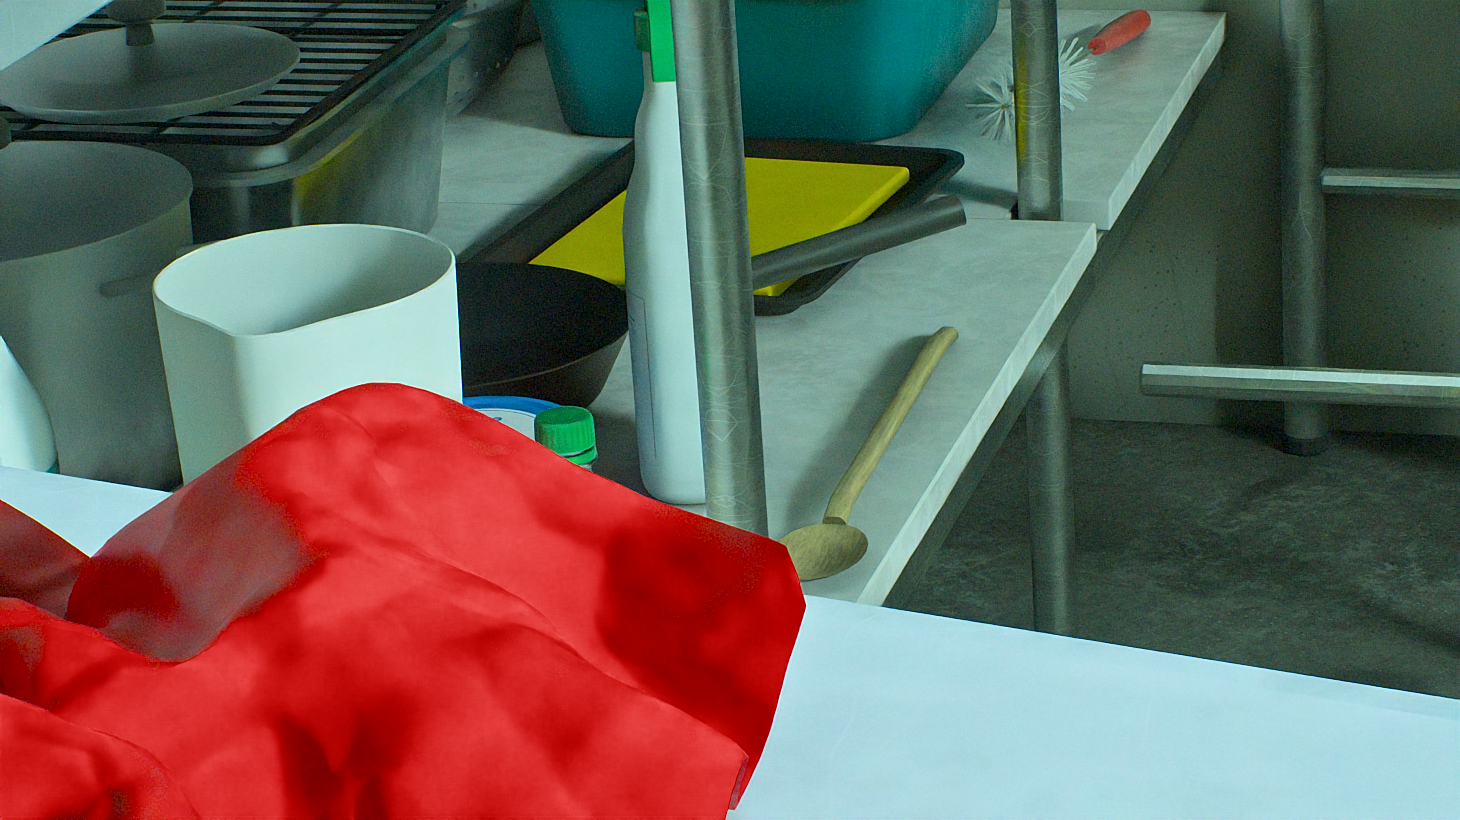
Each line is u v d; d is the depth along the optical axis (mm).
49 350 1963
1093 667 412
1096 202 2416
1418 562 2666
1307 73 2755
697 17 1691
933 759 394
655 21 1892
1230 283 2887
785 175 2452
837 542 1914
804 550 1910
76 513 471
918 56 2543
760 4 2522
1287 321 2831
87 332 1971
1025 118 2375
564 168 2546
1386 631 2563
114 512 471
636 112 2586
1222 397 2425
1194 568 2680
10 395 1652
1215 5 2812
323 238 1690
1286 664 2525
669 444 1968
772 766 394
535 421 1744
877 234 2156
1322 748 390
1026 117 2375
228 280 1680
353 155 2267
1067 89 2530
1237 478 2829
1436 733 392
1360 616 2588
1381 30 2785
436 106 2398
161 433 2022
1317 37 2748
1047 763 391
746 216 1734
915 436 2055
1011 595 2656
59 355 1966
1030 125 2375
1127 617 2610
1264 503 2781
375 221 2325
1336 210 2844
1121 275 2909
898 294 2271
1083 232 2357
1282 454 2867
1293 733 394
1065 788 386
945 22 2608
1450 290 2842
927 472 2006
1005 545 2738
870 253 2162
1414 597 2612
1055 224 2374
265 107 2477
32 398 1667
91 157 2066
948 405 2095
